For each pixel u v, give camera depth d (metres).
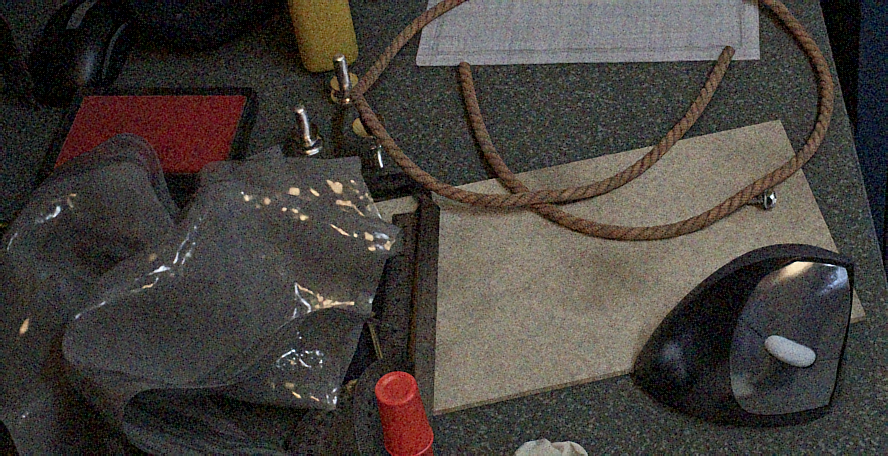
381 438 0.757
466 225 0.889
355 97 0.921
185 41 0.991
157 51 1.016
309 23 0.962
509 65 0.987
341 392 0.799
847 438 0.780
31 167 0.947
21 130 0.971
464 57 0.993
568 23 1.010
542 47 0.995
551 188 0.906
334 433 0.782
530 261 0.868
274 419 0.807
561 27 1.007
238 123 0.946
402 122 0.956
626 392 0.808
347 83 0.964
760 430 0.787
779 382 0.767
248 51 1.010
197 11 0.990
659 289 0.849
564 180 0.910
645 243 0.873
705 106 0.946
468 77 0.971
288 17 1.032
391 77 0.985
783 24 0.999
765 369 0.765
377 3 1.036
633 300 0.845
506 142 0.939
